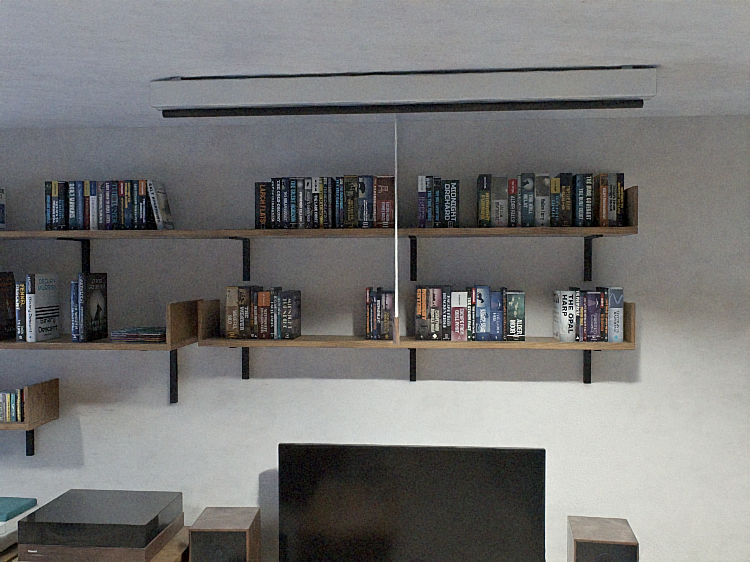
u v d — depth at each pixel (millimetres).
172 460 2772
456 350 2665
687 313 2589
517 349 2646
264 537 2749
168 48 1764
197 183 2734
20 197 2797
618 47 1762
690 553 2611
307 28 1618
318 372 2713
